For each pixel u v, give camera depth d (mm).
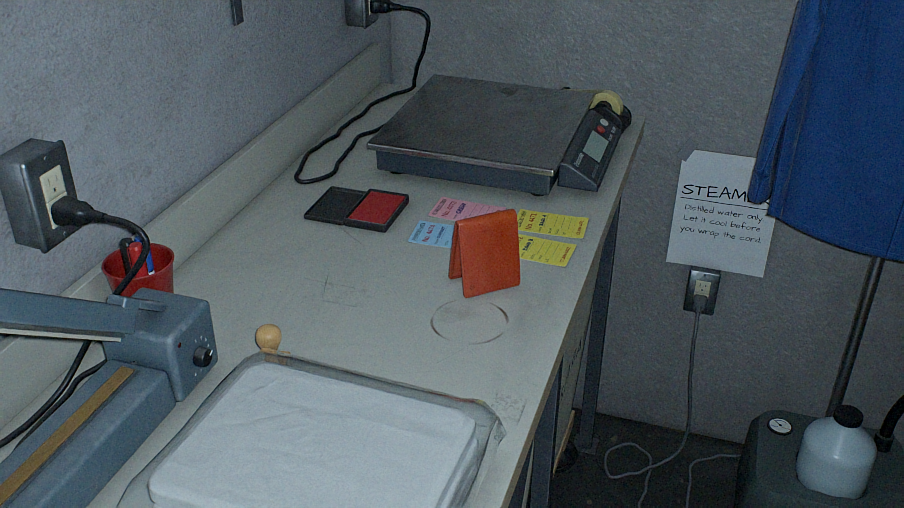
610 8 1888
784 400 2231
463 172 1566
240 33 1451
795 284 2068
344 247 1414
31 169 996
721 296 2142
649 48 1904
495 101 1744
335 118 1814
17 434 1046
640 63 1926
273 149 1585
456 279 1339
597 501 2167
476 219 1266
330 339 1212
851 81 1516
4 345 1049
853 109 1531
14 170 994
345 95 1842
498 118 1673
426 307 1277
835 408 1838
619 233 2144
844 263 2006
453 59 2055
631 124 1829
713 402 2299
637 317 2244
